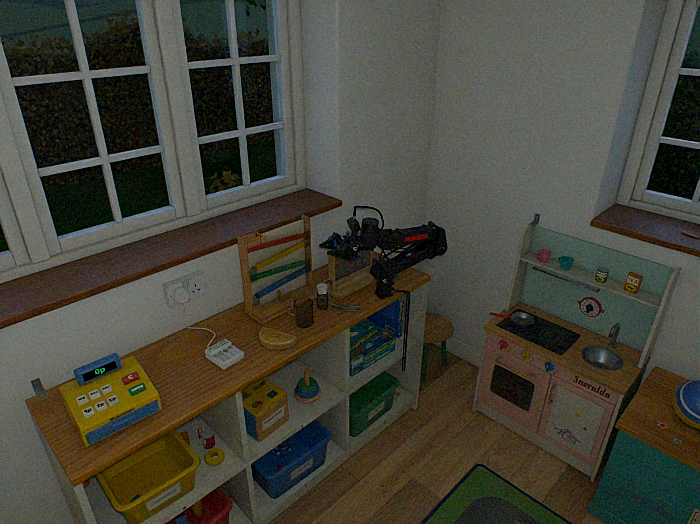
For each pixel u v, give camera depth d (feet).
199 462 5.450
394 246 6.121
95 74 5.036
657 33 6.178
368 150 7.211
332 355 6.422
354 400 7.865
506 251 7.886
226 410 5.371
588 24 5.996
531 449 7.391
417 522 6.346
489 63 7.062
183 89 5.716
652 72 6.403
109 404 4.356
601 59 6.022
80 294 4.806
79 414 4.255
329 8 6.064
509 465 7.135
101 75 5.079
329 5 6.048
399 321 7.408
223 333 5.741
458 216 8.332
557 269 6.982
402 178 8.013
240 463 5.493
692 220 6.629
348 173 7.070
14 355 4.626
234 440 5.503
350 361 6.683
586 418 6.608
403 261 6.313
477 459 7.230
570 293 7.233
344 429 6.819
